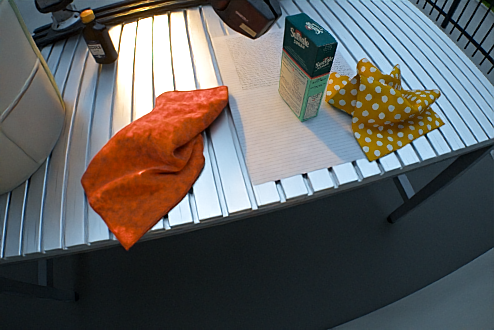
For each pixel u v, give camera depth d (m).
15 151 0.371
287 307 1.048
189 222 0.402
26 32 0.350
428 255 1.153
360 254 1.165
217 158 0.459
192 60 0.606
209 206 0.415
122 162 0.430
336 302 1.057
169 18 0.709
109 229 0.392
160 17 0.693
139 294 1.049
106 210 0.400
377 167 0.457
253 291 1.081
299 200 0.447
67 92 0.542
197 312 1.026
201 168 0.440
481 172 1.397
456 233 1.206
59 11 0.603
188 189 0.424
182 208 0.412
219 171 0.447
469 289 0.646
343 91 0.479
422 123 0.498
